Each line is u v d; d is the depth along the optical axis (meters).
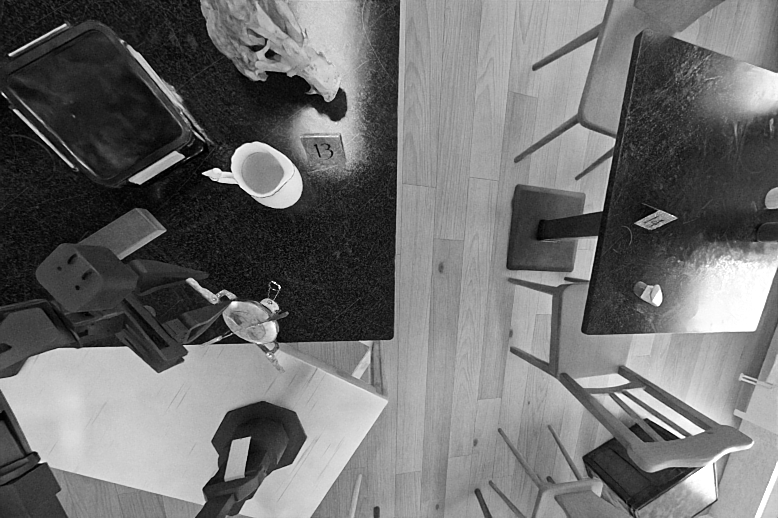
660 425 2.059
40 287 0.428
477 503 1.780
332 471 0.773
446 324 1.424
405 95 1.133
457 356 1.485
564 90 1.290
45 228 0.413
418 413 1.509
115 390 0.595
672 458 0.753
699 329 0.828
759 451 2.189
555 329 1.096
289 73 0.398
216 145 0.441
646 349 1.832
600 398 1.833
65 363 0.561
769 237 0.771
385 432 1.486
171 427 0.641
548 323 1.583
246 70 0.381
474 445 1.660
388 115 0.491
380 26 0.457
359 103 0.475
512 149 1.295
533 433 1.757
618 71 0.874
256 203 0.473
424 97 1.152
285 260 0.505
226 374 0.643
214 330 0.503
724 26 1.417
